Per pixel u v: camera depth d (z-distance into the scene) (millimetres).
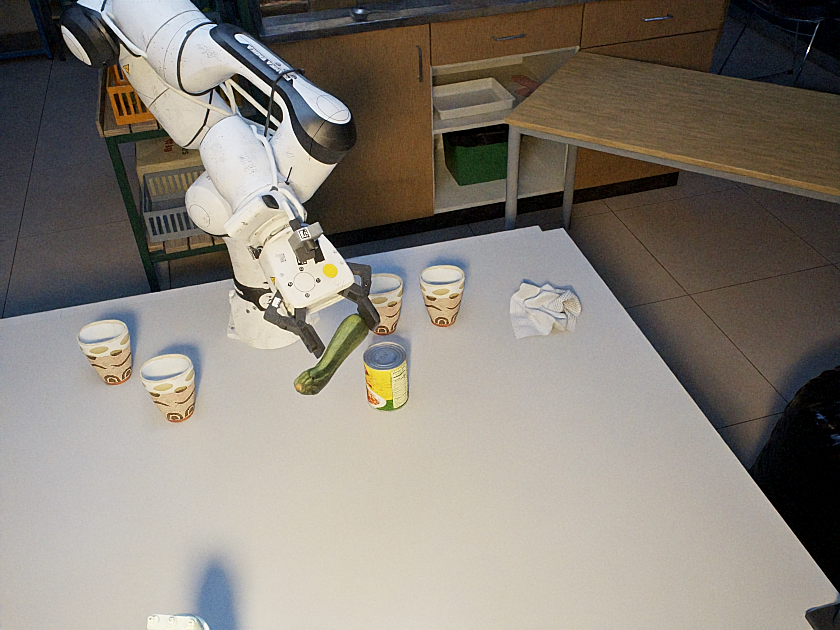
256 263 1460
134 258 3174
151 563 1200
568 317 1603
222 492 1300
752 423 2382
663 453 1332
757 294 2862
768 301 2829
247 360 1549
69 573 1191
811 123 2317
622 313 1622
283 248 1056
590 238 3175
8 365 1561
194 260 3149
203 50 1120
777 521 1220
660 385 1457
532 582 1153
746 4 4823
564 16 2796
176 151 3041
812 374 2535
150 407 1457
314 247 1025
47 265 3156
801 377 2526
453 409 1428
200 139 1362
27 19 5044
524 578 1159
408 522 1242
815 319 2744
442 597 1140
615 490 1276
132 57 1317
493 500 1269
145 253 2773
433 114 3052
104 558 1209
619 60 2730
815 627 1077
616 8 2832
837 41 4191
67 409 1461
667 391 1445
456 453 1348
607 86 2566
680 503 1252
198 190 1318
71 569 1196
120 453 1373
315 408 1441
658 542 1199
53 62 4852
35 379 1527
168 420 1428
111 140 2504
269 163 1094
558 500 1265
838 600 1115
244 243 1417
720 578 1148
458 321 1619
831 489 1722
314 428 1403
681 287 2910
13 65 4835
